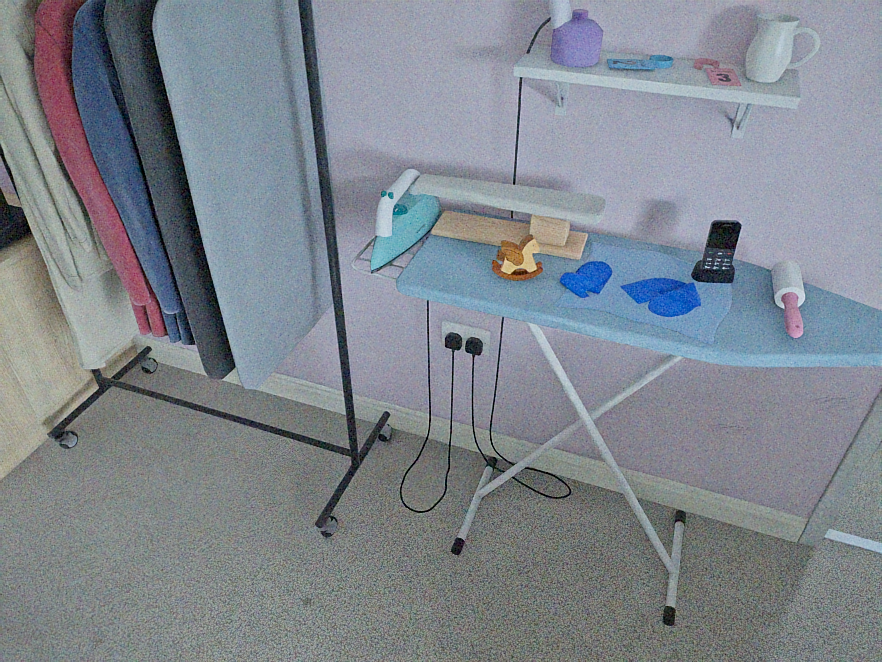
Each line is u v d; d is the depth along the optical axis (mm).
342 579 1838
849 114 1279
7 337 2011
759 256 1499
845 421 1666
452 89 1524
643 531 1961
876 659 1677
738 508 1939
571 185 1557
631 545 1925
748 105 1243
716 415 1792
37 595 1803
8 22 1245
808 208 1403
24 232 2029
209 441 2230
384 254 1454
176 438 2240
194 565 1872
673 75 1240
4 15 1236
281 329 1658
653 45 1327
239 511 2012
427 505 2030
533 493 2066
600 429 1968
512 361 1935
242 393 2409
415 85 1550
